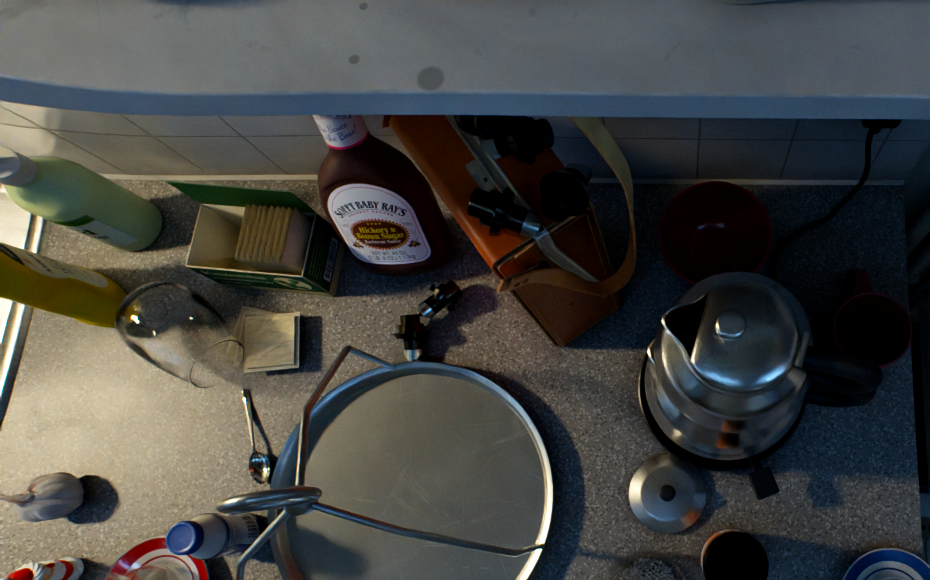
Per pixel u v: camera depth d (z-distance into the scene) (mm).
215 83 342
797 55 344
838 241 842
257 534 763
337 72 343
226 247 823
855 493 785
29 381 812
